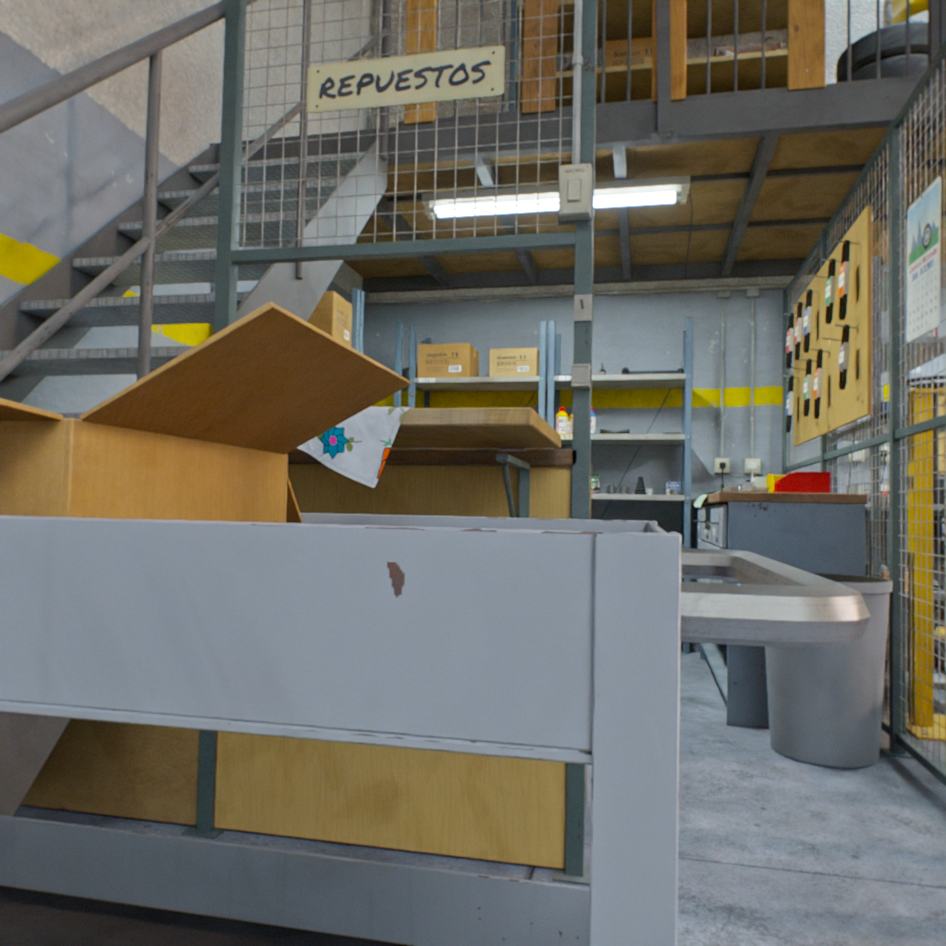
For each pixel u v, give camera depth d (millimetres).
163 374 384
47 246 2602
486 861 1807
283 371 451
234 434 514
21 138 2488
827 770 2511
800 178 3745
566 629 239
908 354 3642
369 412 1347
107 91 2882
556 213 4249
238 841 1886
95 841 735
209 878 708
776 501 3017
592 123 1801
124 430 422
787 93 3029
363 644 252
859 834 2008
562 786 1764
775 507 3017
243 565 263
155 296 2331
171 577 268
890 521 2748
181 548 268
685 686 3696
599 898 230
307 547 258
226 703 262
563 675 238
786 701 2628
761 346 4963
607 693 232
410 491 1871
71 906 716
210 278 2752
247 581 262
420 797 1832
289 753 1907
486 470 1834
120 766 2001
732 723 3015
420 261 4843
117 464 417
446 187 3938
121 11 2954
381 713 250
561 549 240
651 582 231
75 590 276
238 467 541
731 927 1541
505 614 243
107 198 2889
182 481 476
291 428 558
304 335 418
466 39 5477
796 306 4367
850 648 2528
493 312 5347
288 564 259
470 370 4988
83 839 738
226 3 2020
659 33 3095
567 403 5210
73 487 385
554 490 1798
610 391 5153
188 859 714
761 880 1742
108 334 2904
